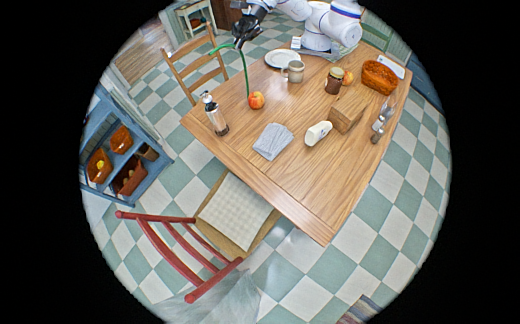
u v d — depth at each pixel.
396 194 1.297
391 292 0.961
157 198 1.421
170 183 1.471
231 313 0.522
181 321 0.329
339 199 0.602
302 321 0.969
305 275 1.124
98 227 1.310
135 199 1.359
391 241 1.147
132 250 1.229
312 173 0.647
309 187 0.627
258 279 1.135
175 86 1.996
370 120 0.727
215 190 0.956
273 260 1.187
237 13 2.313
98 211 1.277
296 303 1.039
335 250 1.179
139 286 1.088
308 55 0.936
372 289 1.009
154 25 3.510
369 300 0.965
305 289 1.080
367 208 1.280
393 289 0.969
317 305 1.016
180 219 0.750
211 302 0.506
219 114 0.620
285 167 0.663
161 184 1.472
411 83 1.771
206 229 0.874
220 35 2.479
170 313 0.404
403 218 1.206
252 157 0.687
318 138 0.643
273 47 2.184
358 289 1.029
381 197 1.302
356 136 0.698
